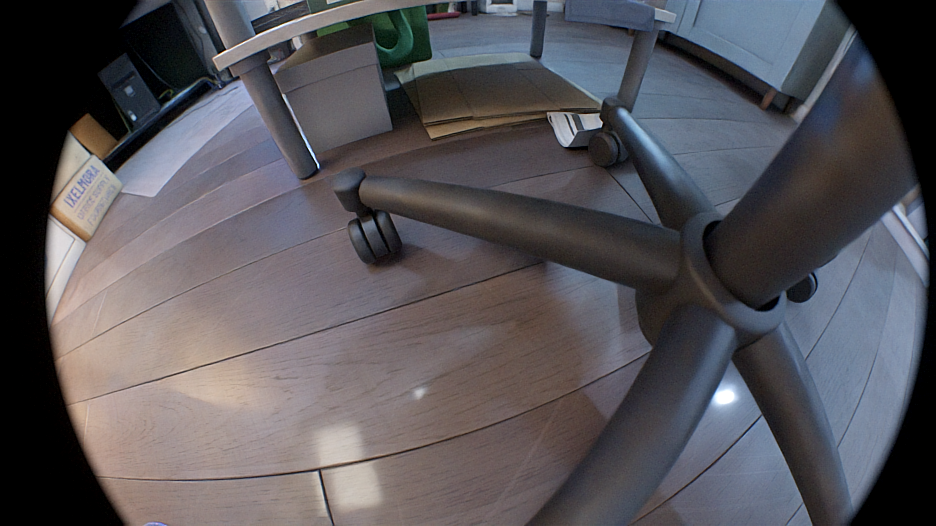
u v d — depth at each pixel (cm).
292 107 31.3
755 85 82.7
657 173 18.0
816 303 23.4
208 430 16.8
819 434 7.0
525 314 24.3
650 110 49.0
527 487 16.7
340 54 28.0
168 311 23.5
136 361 19.1
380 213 24.4
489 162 36.1
